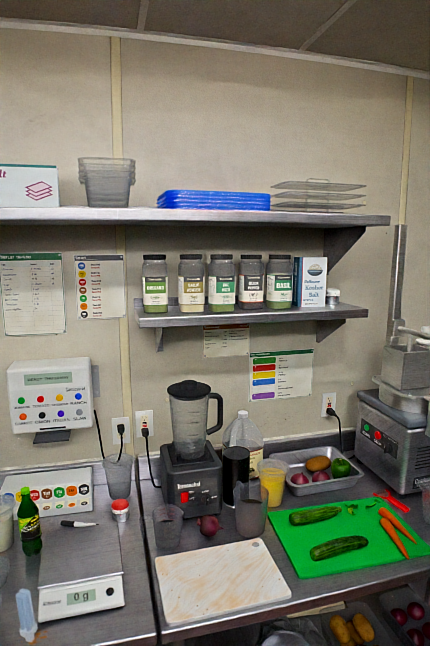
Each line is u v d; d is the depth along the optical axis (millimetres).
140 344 1587
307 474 1703
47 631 975
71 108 1373
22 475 1504
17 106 1331
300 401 1815
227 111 1505
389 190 1733
